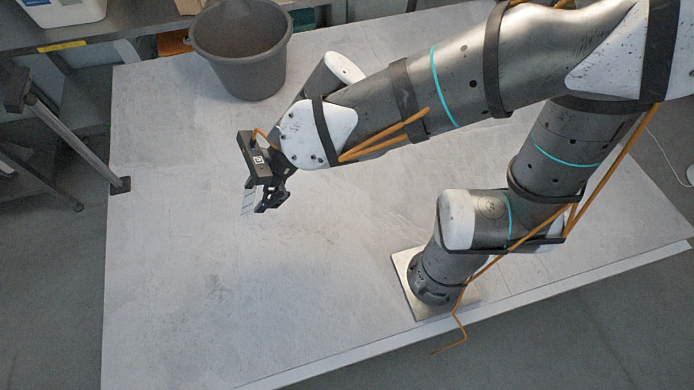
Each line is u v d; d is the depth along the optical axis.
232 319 0.935
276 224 1.076
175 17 1.408
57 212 2.011
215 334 0.916
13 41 1.327
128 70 1.413
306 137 0.475
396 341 0.913
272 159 0.689
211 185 1.144
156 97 1.340
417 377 1.602
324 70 0.579
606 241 1.055
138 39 1.705
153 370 0.873
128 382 0.859
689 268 1.869
